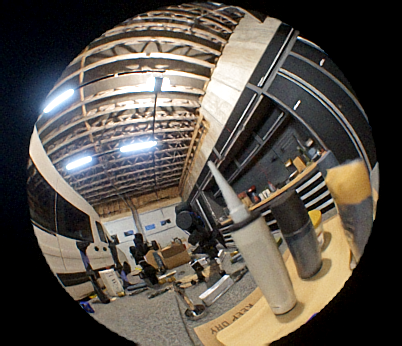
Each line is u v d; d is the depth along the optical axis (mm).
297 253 110
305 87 454
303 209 124
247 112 1243
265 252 92
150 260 871
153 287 376
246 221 111
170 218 5659
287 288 61
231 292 203
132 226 4657
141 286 373
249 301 127
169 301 217
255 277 92
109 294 194
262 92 934
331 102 274
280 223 148
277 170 1548
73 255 448
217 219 2731
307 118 618
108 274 284
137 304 172
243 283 226
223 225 2405
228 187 146
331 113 339
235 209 131
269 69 666
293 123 1086
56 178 588
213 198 3051
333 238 94
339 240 68
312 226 109
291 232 127
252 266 96
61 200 656
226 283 244
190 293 269
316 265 72
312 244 95
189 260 793
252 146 1683
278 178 1559
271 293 67
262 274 84
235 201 136
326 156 130
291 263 165
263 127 1399
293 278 109
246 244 104
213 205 2927
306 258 93
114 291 219
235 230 116
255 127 1518
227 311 120
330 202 537
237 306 126
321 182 647
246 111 1250
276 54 442
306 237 105
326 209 591
